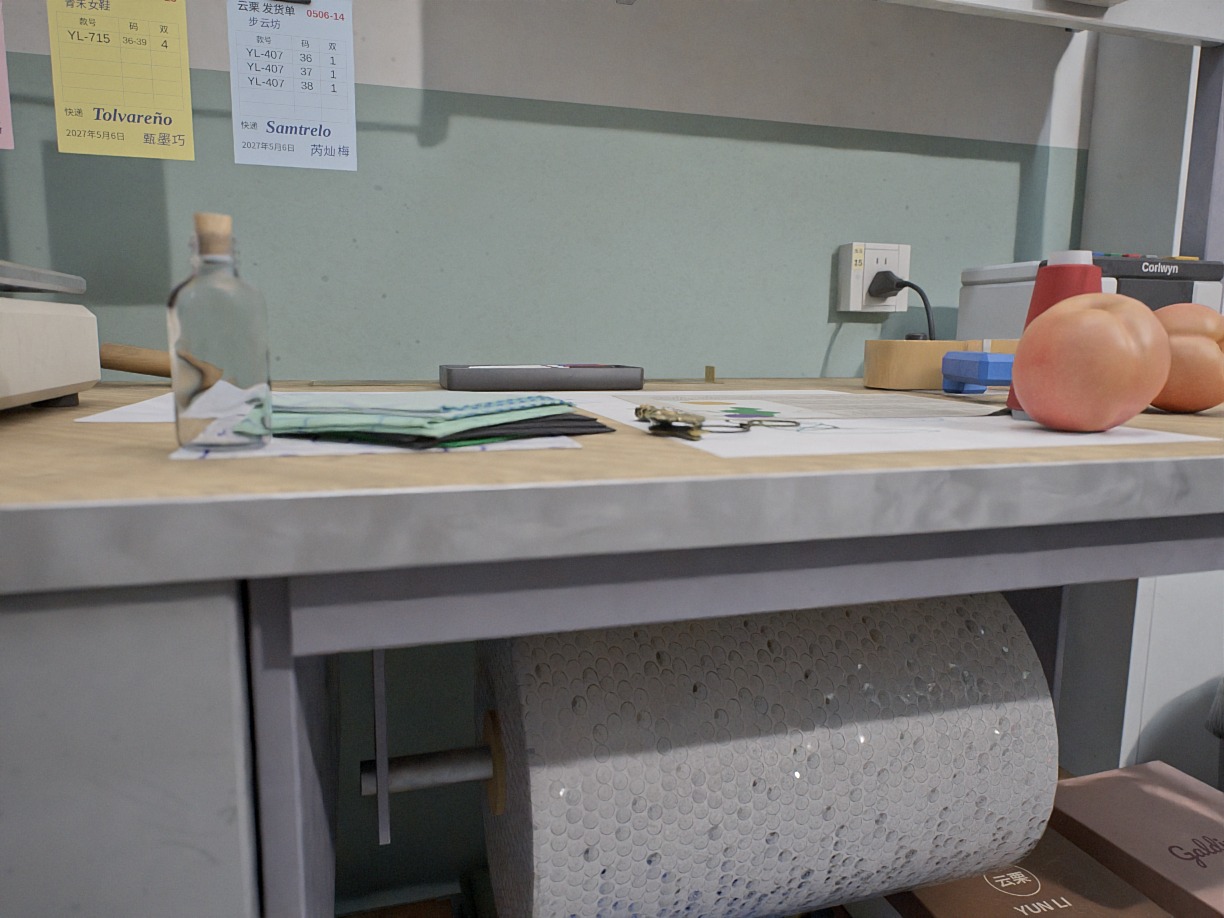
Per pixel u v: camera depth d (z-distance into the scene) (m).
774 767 0.565
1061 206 1.199
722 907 0.584
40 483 0.294
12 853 0.291
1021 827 0.637
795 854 0.576
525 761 0.535
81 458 0.352
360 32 0.911
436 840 1.065
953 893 0.755
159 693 0.297
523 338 1.007
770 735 0.569
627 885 0.541
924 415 0.578
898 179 1.119
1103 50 1.170
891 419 0.553
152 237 0.881
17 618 0.281
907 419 0.555
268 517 0.288
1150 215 1.109
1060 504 0.386
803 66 1.060
